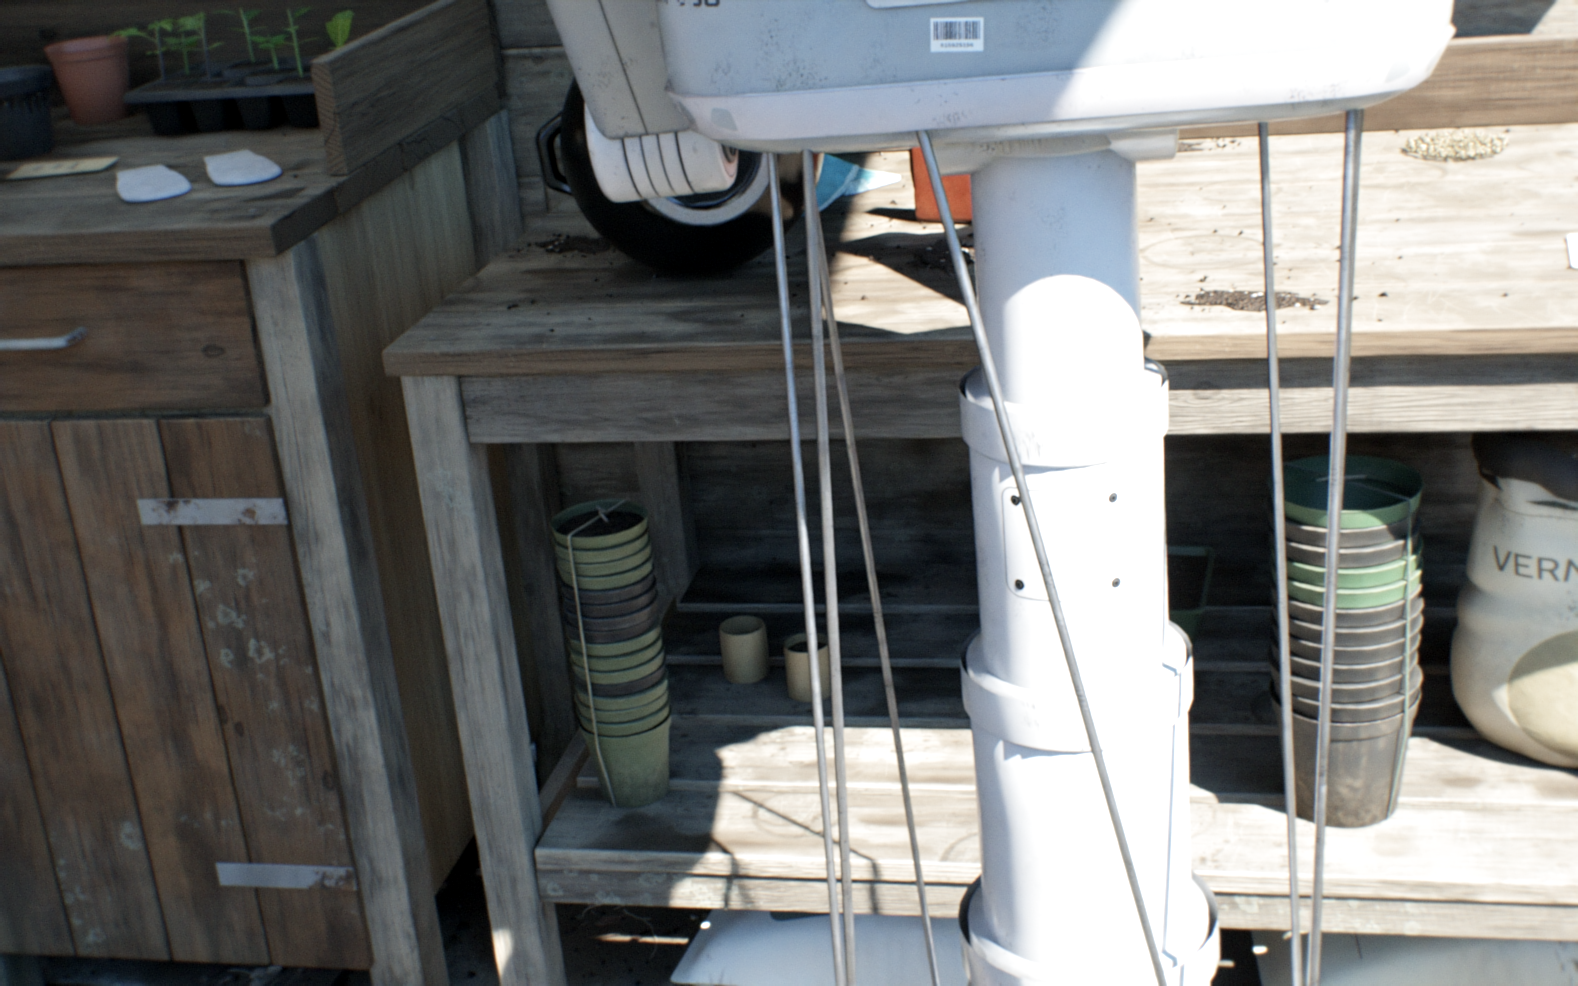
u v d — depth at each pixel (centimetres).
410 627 224.0
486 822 197.9
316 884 213.0
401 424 222.2
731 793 205.2
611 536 192.7
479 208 241.2
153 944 220.6
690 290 189.7
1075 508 123.9
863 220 207.7
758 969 219.9
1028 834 132.1
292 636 202.8
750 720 220.0
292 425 195.5
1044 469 123.3
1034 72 108.2
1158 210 201.3
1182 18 106.5
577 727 265.3
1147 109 108.7
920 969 214.3
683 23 109.6
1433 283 172.2
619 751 200.8
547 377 180.6
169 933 219.6
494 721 193.6
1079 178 118.0
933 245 195.4
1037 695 128.7
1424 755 200.3
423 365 180.4
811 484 254.5
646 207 183.5
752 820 200.1
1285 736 147.6
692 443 255.7
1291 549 180.8
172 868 216.3
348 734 207.2
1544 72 217.0
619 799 203.8
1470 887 180.4
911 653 230.2
